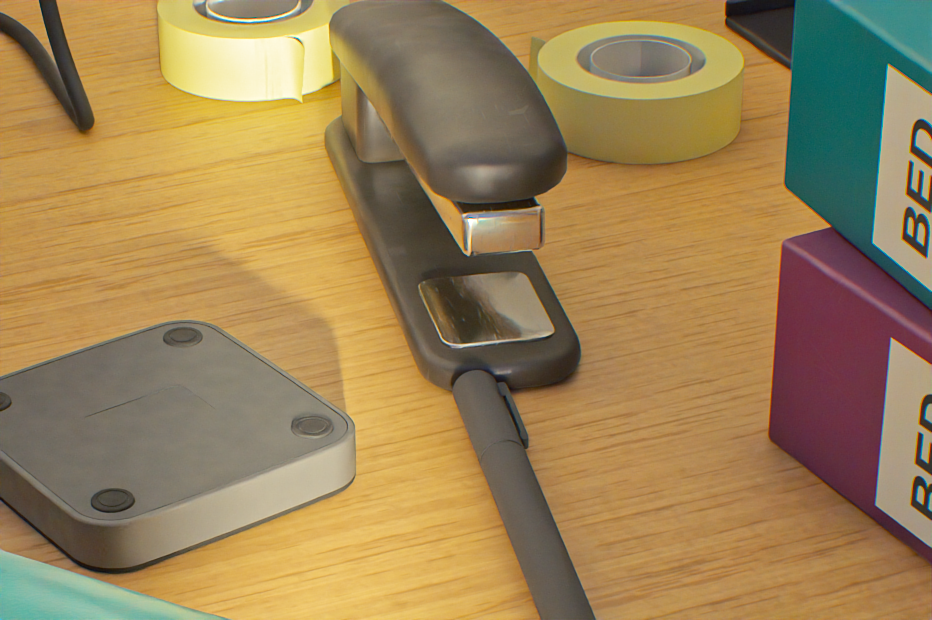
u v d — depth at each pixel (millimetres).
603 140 731
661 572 564
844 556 566
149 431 597
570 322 658
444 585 563
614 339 650
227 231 707
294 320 664
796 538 573
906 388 552
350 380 638
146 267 692
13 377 620
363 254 693
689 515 582
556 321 642
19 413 606
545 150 610
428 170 613
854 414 572
